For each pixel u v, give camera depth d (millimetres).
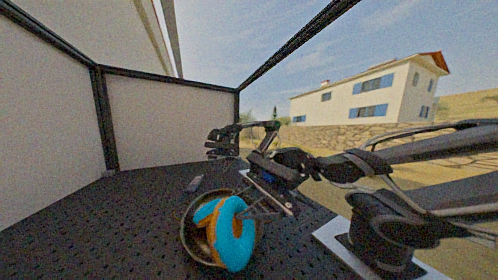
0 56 268
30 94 315
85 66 491
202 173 591
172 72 2884
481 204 131
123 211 317
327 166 193
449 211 132
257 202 180
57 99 380
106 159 572
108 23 693
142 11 1139
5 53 276
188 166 705
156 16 1547
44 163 337
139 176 555
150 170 636
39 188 323
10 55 283
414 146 159
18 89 294
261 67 534
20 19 284
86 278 174
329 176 194
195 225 269
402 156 157
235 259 118
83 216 299
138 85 616
